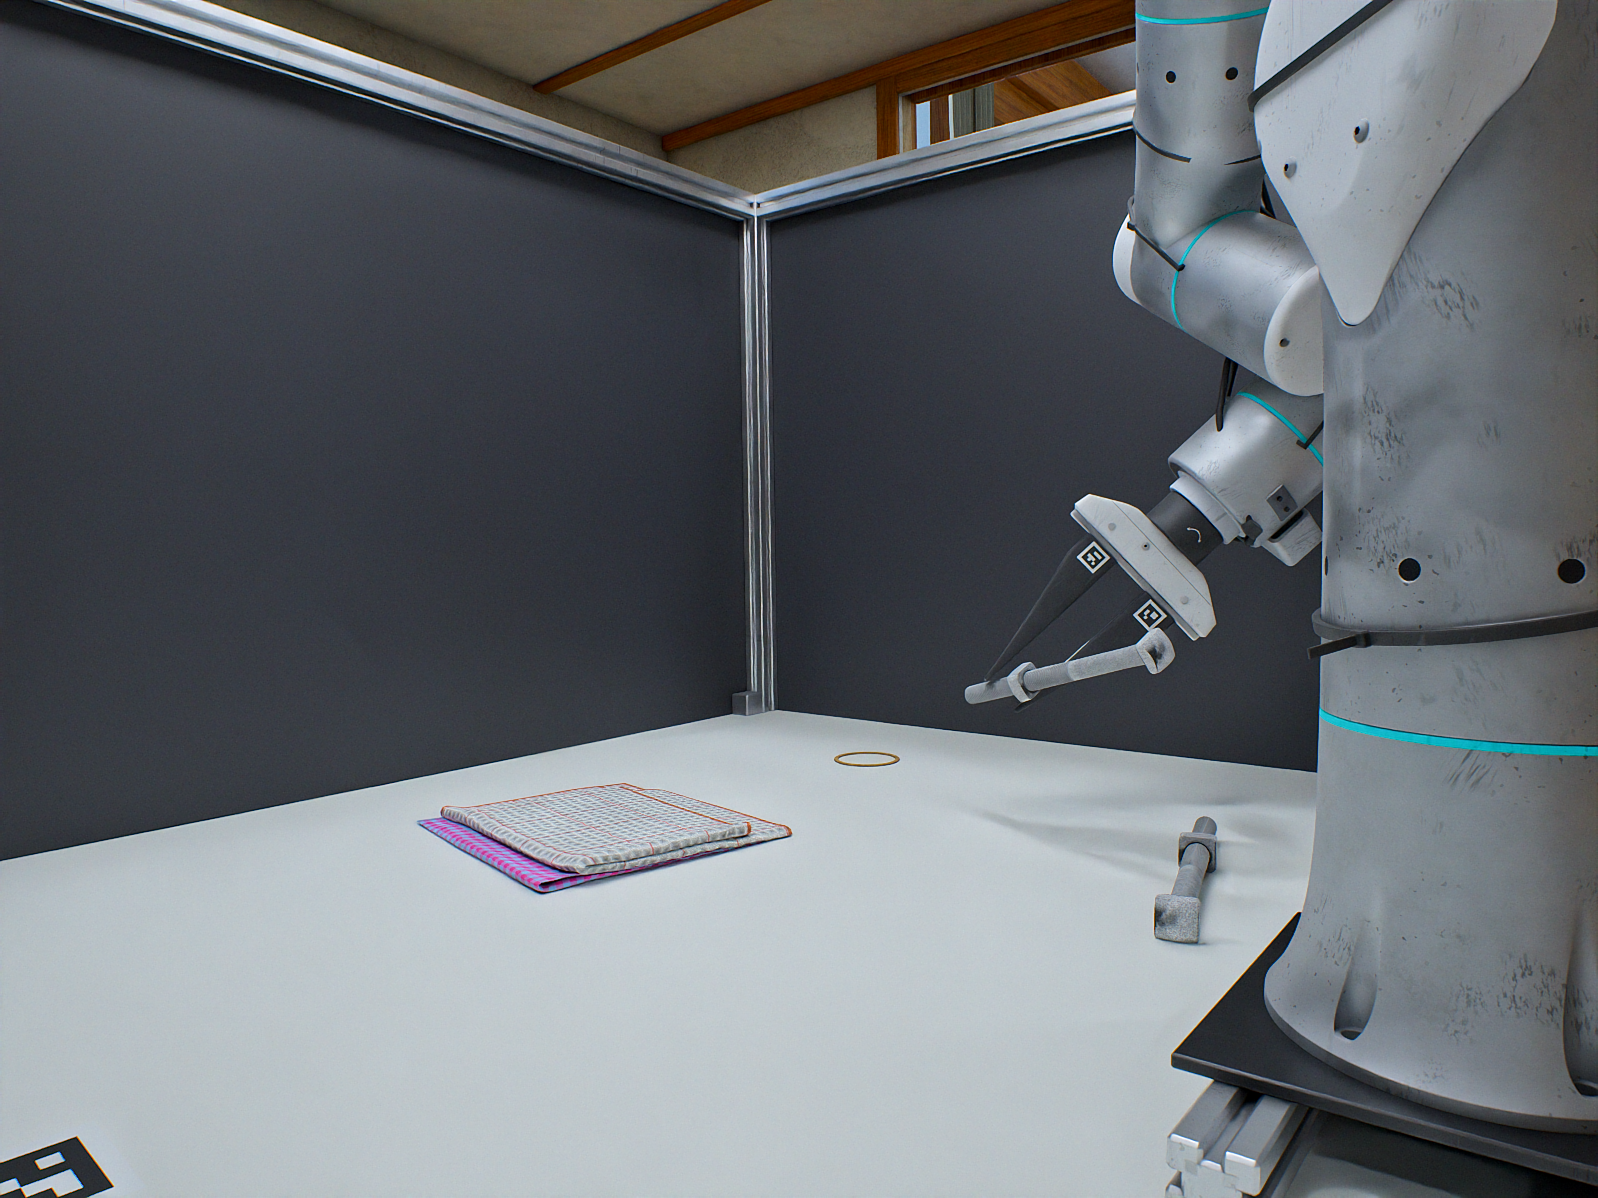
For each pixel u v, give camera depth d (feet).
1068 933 1.975
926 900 2.171
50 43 2.499
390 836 2.690
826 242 4.299
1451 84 1.060
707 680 4.394
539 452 3.699
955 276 3.937
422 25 6.447
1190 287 2.525
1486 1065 1.107
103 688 2.649
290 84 2.970
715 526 4.406
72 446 2.579
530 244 3.640
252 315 2.915
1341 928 1.267
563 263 3.754
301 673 3.057
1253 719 3.354
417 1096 1.414
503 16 6.367
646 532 4.105
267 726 2.983
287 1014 1.664
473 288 3.469
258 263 2.922
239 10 5.764
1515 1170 1.191
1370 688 1.226
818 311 4.345
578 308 3.813
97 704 2.639
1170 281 2.592
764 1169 1.243
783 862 2.442
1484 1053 1.112
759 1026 1.617
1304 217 1.271
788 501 4.502
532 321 3.658
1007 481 3.853
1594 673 1.081
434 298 3.359
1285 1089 1.182
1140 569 2.704
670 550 4.208
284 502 3.004
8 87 2.436
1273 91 1.319
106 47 2.597
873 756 3.607
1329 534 1.309
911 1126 1.331
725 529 4.454
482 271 3.494
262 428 2.948
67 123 2.538
